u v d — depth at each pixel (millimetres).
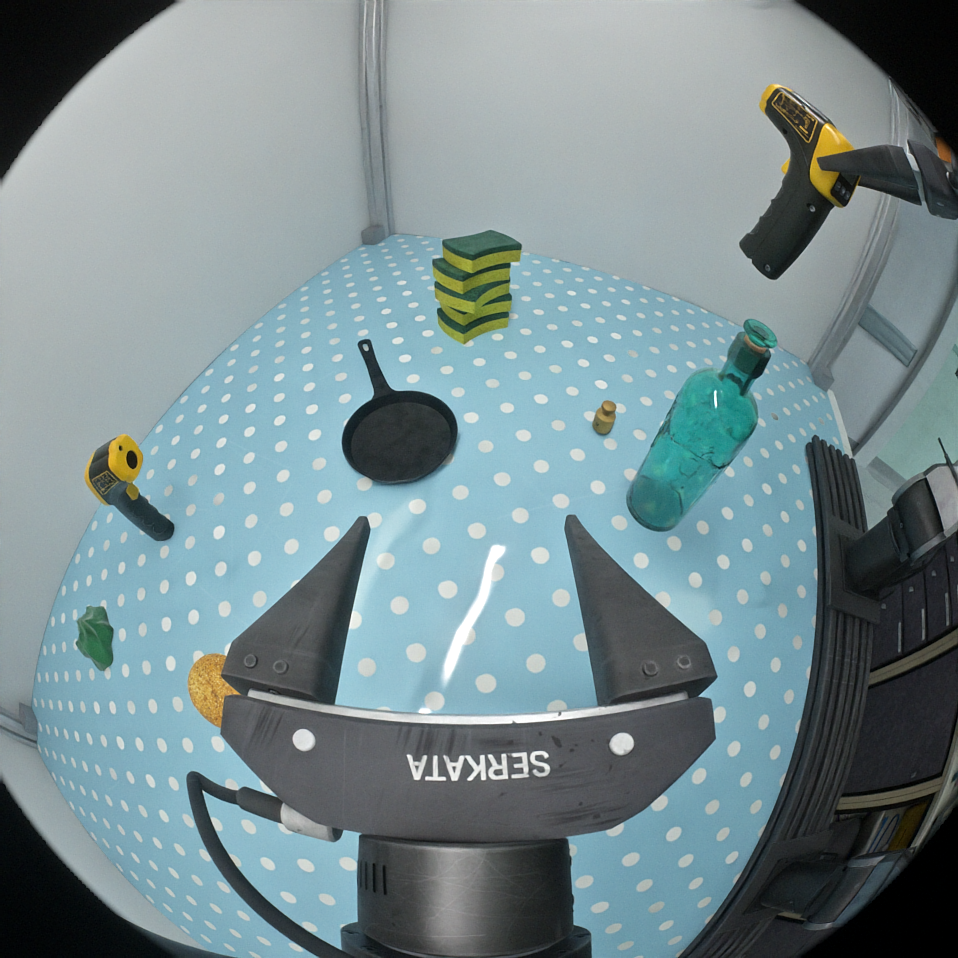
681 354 539
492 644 308
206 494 376
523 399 463
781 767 216
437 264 449
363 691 280
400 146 573
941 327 660
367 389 468
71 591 273
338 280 639
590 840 205
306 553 346
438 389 469
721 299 601
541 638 312
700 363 531
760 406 488
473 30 298
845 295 418
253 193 411
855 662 241
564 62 331
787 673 276
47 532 246
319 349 516
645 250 601
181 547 336
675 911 133
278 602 106
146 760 189
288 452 411
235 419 440
